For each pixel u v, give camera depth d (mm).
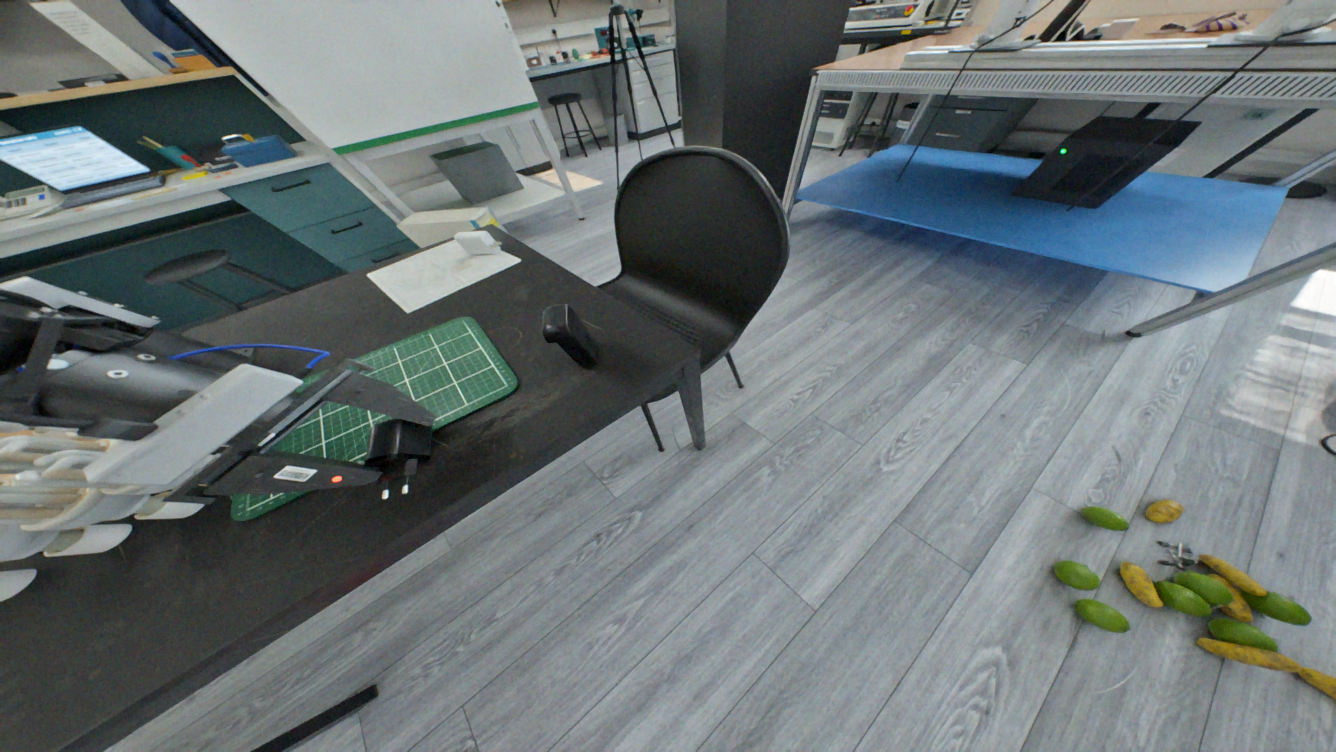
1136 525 755
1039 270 1393
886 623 684
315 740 649
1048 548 742
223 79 1310
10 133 1096
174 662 220
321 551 260
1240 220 1154
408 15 1147
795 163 1478
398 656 726
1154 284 1271
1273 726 549
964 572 728
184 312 1723
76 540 264
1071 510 788
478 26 1266
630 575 787
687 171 572
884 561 756
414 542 289
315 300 529
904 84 1009
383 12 1112
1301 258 797
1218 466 821
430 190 2286
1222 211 1200
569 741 615
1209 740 546
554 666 689
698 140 1834
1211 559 680
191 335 495
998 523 785
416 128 1369
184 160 1327
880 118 2680
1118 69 758
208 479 215
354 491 293
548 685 670
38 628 243
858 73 1063
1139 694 586
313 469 242
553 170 2993
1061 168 1274
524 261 549
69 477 216
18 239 1030
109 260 1458
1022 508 801
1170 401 947
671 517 867
